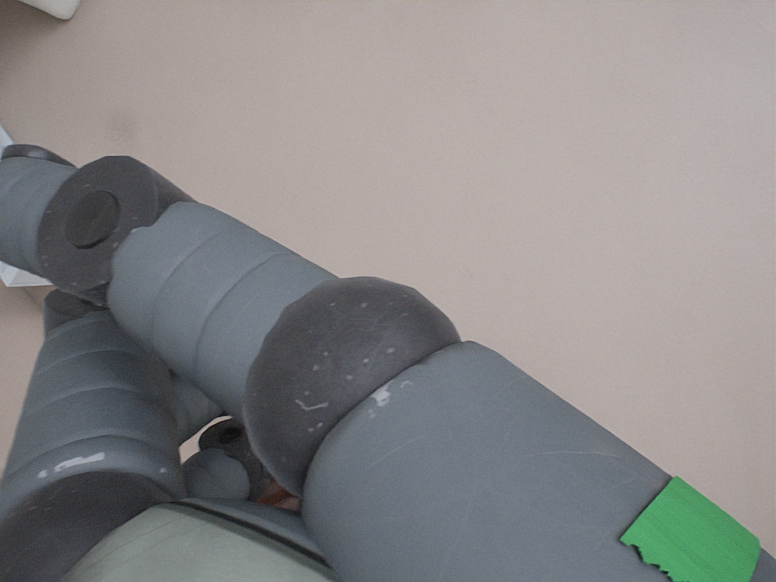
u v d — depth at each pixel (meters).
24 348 0.468
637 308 0.320
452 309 0.362
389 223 0.377
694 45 0.304
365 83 0.380
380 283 0.051
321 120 0.394
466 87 0.353
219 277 0.053
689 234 0.309
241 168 0.421
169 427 0.062
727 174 0.301
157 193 0.060
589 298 0.330
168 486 0.054
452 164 0.359
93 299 0.062
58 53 0.491
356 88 0.382
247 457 0.117
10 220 0.067
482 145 0.351
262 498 0.369
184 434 0.103
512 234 0.346
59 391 0.060
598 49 0.323
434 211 0.364
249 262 0.054
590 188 0.327
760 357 0.298
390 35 0.371
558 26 0.331
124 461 0.051
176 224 0.058
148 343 0.058
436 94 0.361
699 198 0.306
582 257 0.331
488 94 0.348
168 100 0.446
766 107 0.293
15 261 0.070
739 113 0.297
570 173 0.331
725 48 0.299
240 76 0.418
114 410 0.057
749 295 0.299
